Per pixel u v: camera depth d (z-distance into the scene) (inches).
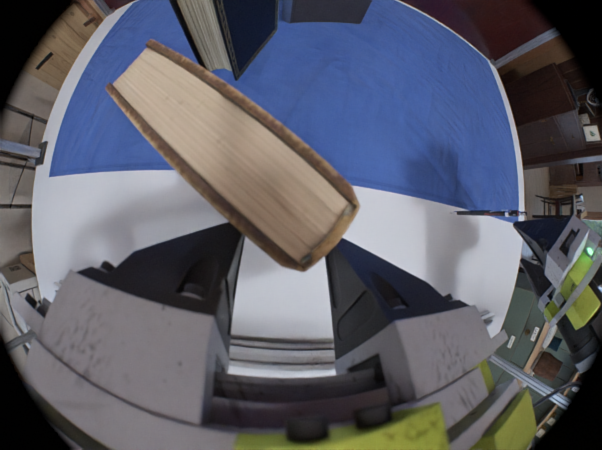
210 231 2.75
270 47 8.27
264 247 2.00
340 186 2.04
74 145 6.64
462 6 5.86
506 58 8.38
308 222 2.13
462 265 10.64
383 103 9.26
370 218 9.50
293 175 2.08
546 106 11.02
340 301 2.74
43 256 6.29
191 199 8.40
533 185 55.41
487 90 10.71
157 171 8.05
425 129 9.68
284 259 2.03
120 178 7.70
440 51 9.76
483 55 10.87
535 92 12.38
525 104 16.43
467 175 10.30
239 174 2.01
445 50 9.85
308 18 7.97
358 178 9.27
